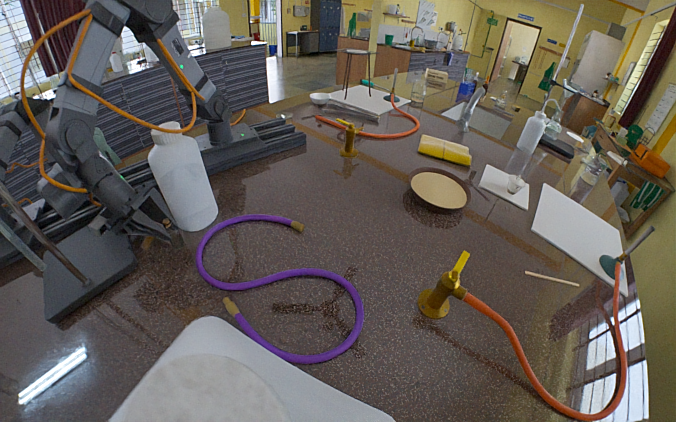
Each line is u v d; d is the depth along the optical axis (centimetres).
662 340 80.3
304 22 639.7
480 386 27.3
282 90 396.0
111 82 168.9
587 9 384.8
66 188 24.7
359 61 376.6
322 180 58.3
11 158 120.9
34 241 34.2
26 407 16.5
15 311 25.3
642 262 130.0
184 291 35.2
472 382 27.8
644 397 21.3
